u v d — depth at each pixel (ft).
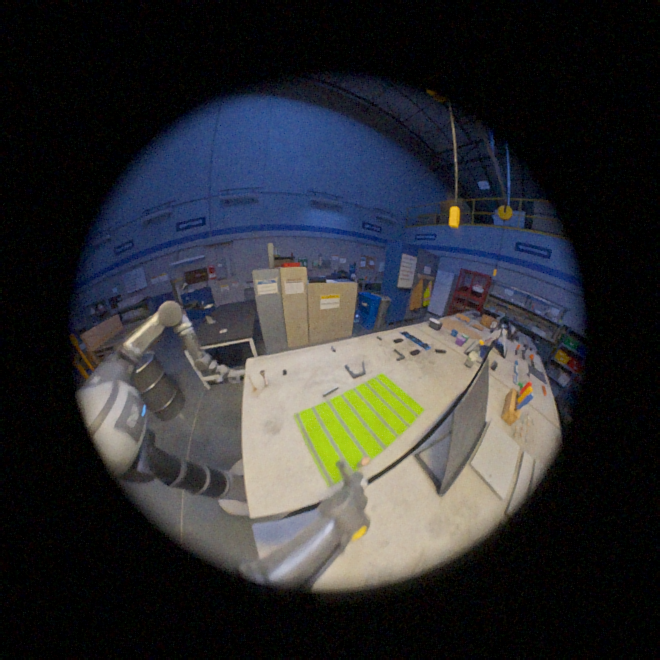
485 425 1.026
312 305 7.035
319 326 7.810
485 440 0.863
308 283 6.623
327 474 0.959
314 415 1.574
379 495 0.745
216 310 6.577
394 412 1.577
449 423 1.285
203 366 1.293
